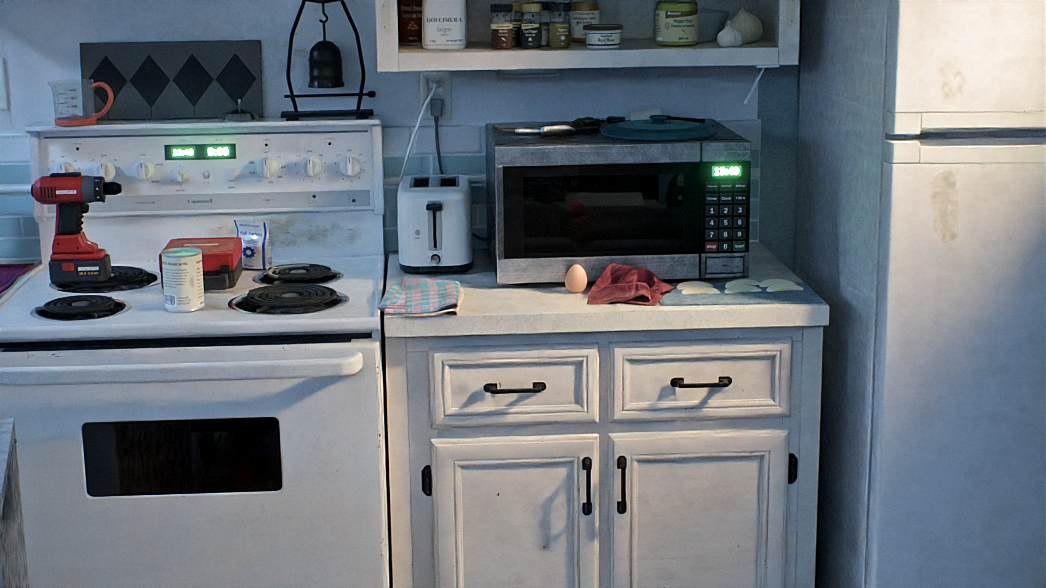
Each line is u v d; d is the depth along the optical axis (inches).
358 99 135.99
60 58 135.87
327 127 136.19
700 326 118.79
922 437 117.79
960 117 112.36
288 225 137.77
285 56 137.09
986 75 111.65
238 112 133.98
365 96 138.30
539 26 127.28
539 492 122.18
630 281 122.91
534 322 117.88
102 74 135.60
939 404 117.17
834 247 128.90
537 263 124.89
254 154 136.07
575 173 123.56
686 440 121.69
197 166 135.88
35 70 135.96
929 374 116.68
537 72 133.52
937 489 118.66
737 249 125.80
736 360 120.85
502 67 125.60
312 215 137.71
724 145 123.92
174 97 136.18
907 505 119.05
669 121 130.15
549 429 121.61
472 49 128.26
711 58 126.53
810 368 121.88
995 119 112.34
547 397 120.52
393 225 140.61
